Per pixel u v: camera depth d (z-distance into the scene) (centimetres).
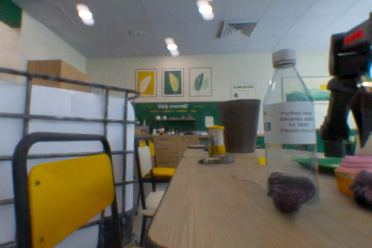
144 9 307.0
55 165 45.0
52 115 116.0
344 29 365.5
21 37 302.4
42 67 310.0
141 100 469.0
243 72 461.1
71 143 123.8
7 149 103.9
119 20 335.2
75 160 52.3
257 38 397.2
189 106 458.5
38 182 38.4
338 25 352.4
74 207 50.0
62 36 386.7
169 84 468.5
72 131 124.7
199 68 467.9
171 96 464.8
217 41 408.2
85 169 57.0
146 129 424.7
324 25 352.3
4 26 304.2
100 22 340.7
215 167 57.7
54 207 43.1
